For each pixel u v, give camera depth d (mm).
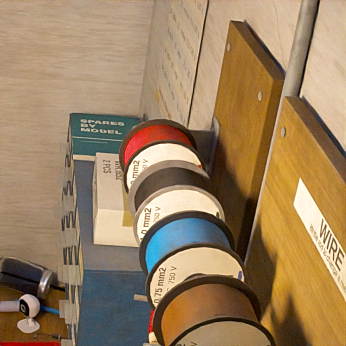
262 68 881
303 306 718
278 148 813
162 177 886
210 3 1244
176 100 1436
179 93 1413
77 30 1785
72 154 1600
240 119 956
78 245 1395
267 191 841
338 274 644
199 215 807
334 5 746
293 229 756
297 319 730
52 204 1989
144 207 856
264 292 830
